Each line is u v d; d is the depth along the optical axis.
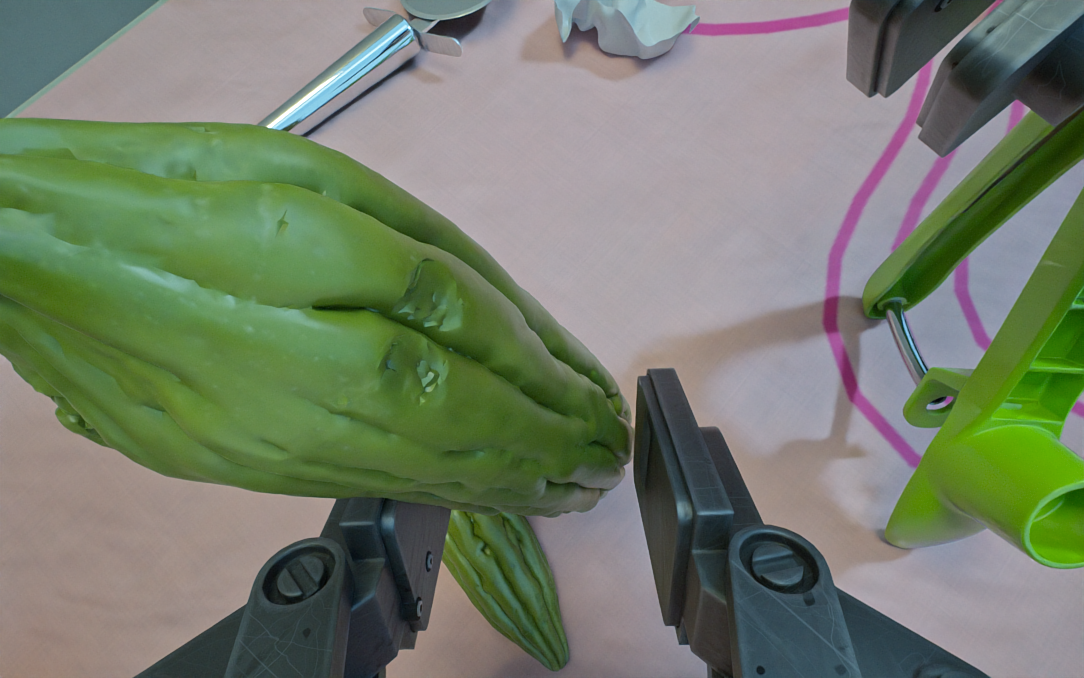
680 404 0.091
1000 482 0.145
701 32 0.278
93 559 0.215
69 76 0.286
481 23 0.285
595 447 0.086
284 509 0.218
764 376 0.225
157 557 0.214
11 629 0.209
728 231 0.245
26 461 0.227
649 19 0.280
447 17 0.267
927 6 0.064
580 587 0.205
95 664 0.204
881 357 0.226
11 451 0.229
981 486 0.149
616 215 0.250
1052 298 0.136
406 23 0.261
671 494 0.077
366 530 0.074
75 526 0.219
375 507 0.075
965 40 0.060
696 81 0.269
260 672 0.058
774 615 0.060
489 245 0.248
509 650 0.200
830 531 0.207
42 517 0.221
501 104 0.270
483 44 0.281
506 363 0.051
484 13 0.287
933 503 0.171
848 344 0.228
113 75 0.285
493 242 0.248
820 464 0.214
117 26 0.696
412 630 0.088
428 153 0.263
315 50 0.285
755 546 0.070
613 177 0.255
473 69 0.277
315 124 0.265
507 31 0.283
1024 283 0.232
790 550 0.069
